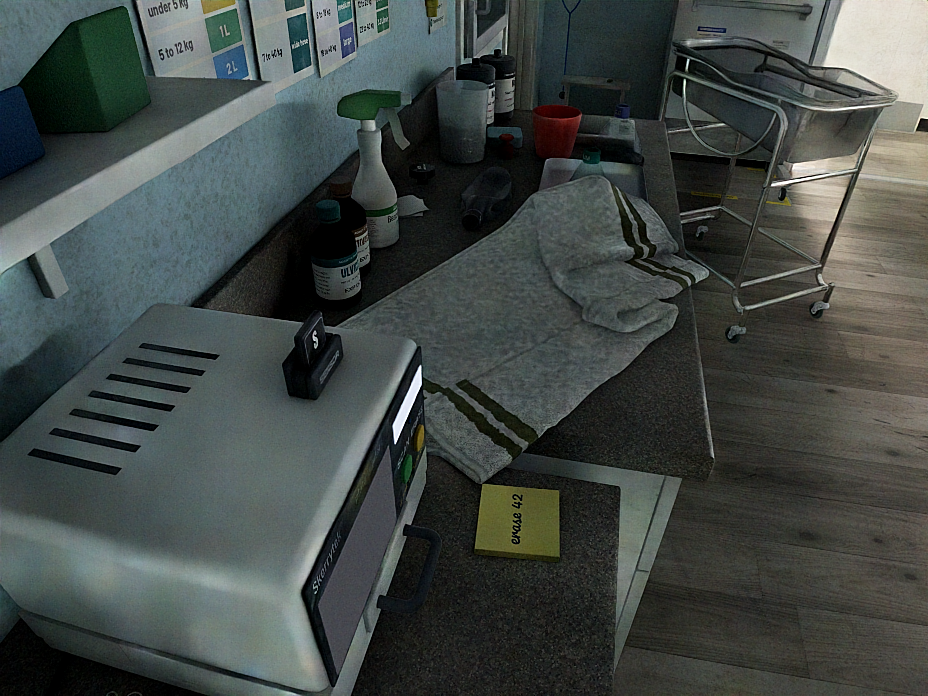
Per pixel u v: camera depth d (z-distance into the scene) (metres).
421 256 0.970
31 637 0.474
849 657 1.345
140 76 0.378
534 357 0.750
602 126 1.425
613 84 3.502
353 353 0.473
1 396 0.452
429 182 1.215
